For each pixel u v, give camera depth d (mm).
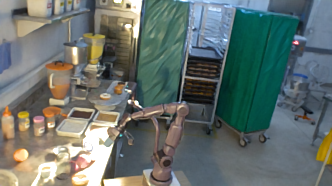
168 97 3883
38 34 2239
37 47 2249
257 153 3766
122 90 2792
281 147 4010
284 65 3663
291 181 3273
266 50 3396
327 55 7180
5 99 1769
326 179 3406
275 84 3711
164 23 3521
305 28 6932
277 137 4290
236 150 3768
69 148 1756
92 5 3798
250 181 3170
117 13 3537
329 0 6717
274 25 3306
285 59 3627
